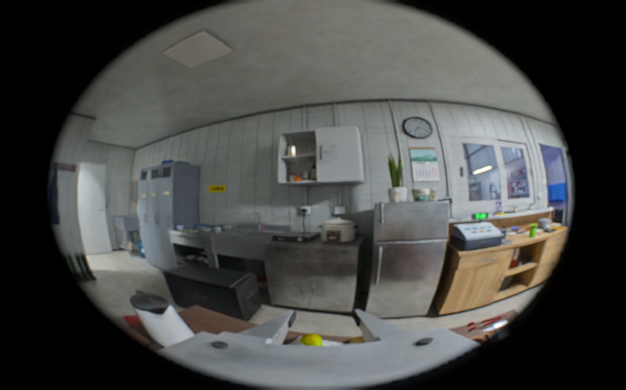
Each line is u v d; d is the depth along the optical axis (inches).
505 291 39.02
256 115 96.55
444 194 71.69
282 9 22.39
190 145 107.93
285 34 35.94
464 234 47.92
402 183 76.74
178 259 80.85
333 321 53.32
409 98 76.01
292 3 19.53
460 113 69.95
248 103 84.51
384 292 51.75
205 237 73.95
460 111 69.90
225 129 101.21
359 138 76.72
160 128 99.07
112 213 107.84
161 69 41.36
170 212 85.50
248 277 59.59
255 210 92.62
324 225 66.09
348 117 84.09
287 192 88.91
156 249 89.02
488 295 38.15
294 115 90.89
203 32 26.73
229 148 99.11
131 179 128.32
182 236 75.18
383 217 54.17
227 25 26.80
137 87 47.21
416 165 75.17
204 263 81.20
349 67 55.84
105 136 85.46
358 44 40.79
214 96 73.01
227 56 44.60
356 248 58.04
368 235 78.82
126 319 16.62
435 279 47.91
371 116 81.43
